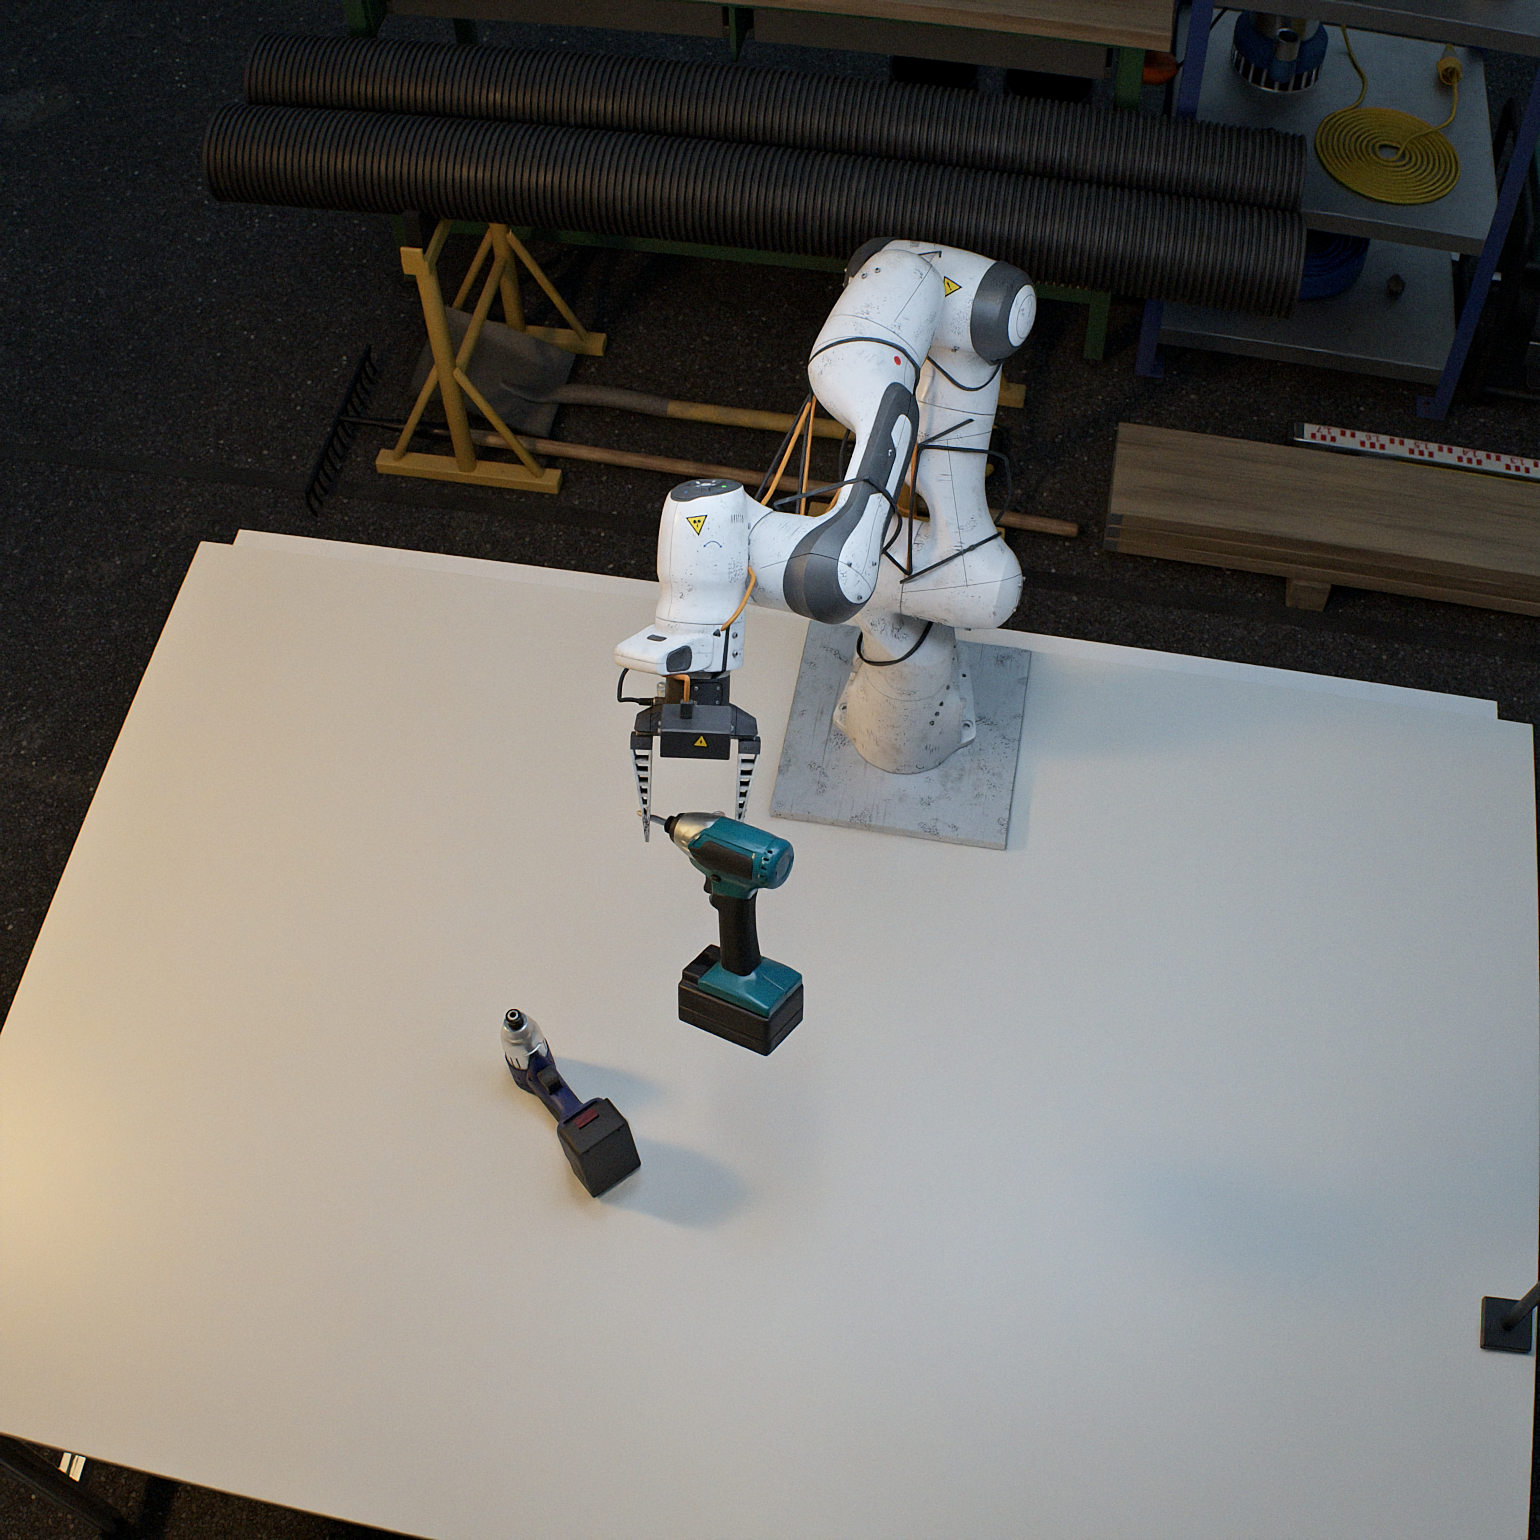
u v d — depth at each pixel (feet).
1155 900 8.020
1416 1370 6.910
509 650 8.801
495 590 8.987
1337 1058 7.607
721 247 13.050
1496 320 12.164
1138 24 10.789
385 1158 7.514
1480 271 11.757
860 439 6.346
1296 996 7.761
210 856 8.270
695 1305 7.167
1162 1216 7.288
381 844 8.277
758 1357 7.052
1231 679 8.613
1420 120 12.143
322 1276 7.258
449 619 8.906
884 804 8.242
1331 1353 6.965
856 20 11.526
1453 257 13.755
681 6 11.679
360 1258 7.295
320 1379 7.041
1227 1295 7.108
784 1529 6.706
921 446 7.215
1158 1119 7.501
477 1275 7.250
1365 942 7.879
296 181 10.877
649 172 10.553
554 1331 7.126
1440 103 12.280
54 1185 7.472
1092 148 10.598
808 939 7.977
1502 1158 7.344
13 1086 7.707
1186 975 7.831
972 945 7.938
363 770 8.481
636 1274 7.238
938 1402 6.938
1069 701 8.562
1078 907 8.015
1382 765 8.335
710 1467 6.836
